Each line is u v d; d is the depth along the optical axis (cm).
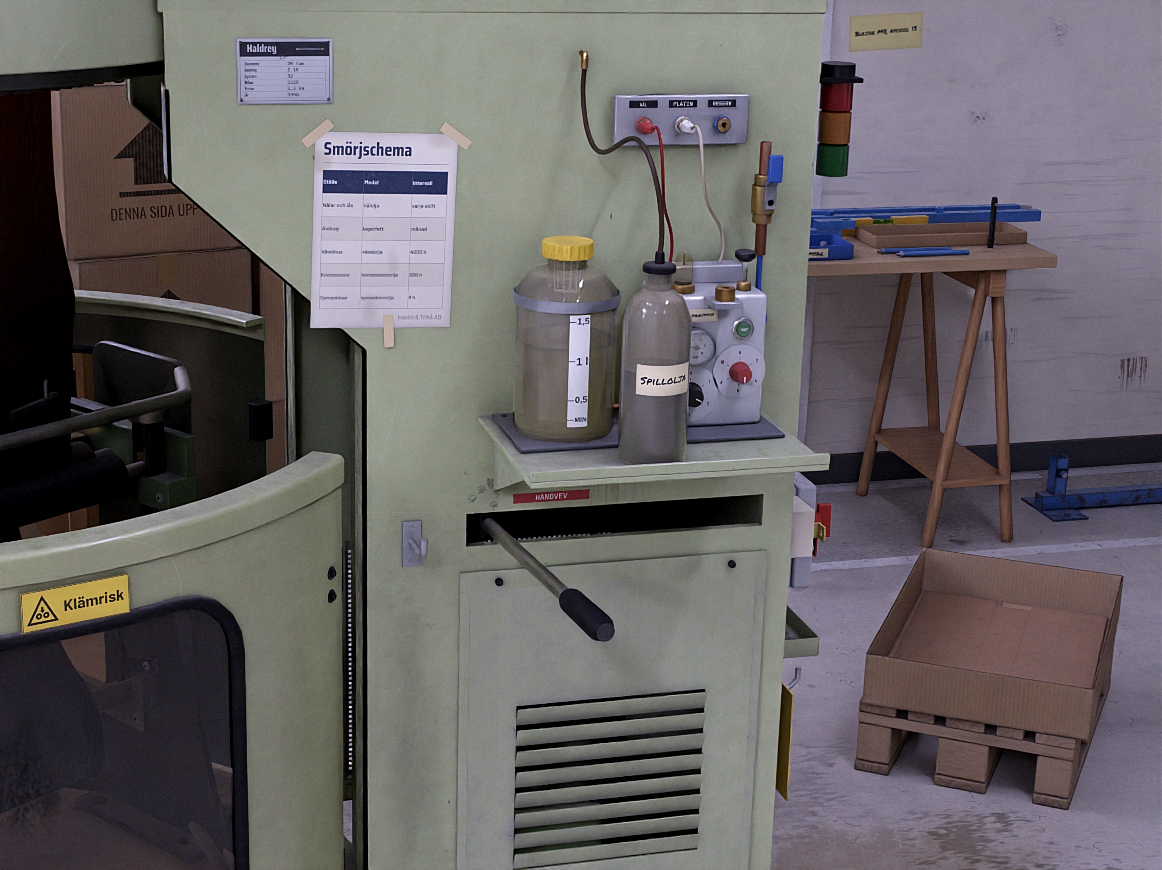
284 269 239.9
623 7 241.8
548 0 239.1
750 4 245.9
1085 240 548.3
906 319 540.5
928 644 403.0
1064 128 536.8
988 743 372.7
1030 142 535.3
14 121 246.9
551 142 244.3
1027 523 521.3
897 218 500.0
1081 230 547.1
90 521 458.7
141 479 292.1
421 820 266.1
